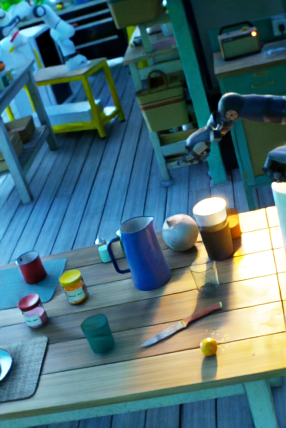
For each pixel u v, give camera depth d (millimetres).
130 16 3587
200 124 3901
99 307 1956
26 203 4722
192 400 1668
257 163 3524
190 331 1741
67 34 5101
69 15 7041
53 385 1703
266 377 1547
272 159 1348
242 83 3270
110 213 4203
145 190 4354
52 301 2057
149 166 4682
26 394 1694
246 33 3309
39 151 5653
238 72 3229
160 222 3914
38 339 1893
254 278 1866
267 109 1612
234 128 3411
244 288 1838
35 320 1924
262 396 1638
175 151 4191
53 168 5192
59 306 2021
